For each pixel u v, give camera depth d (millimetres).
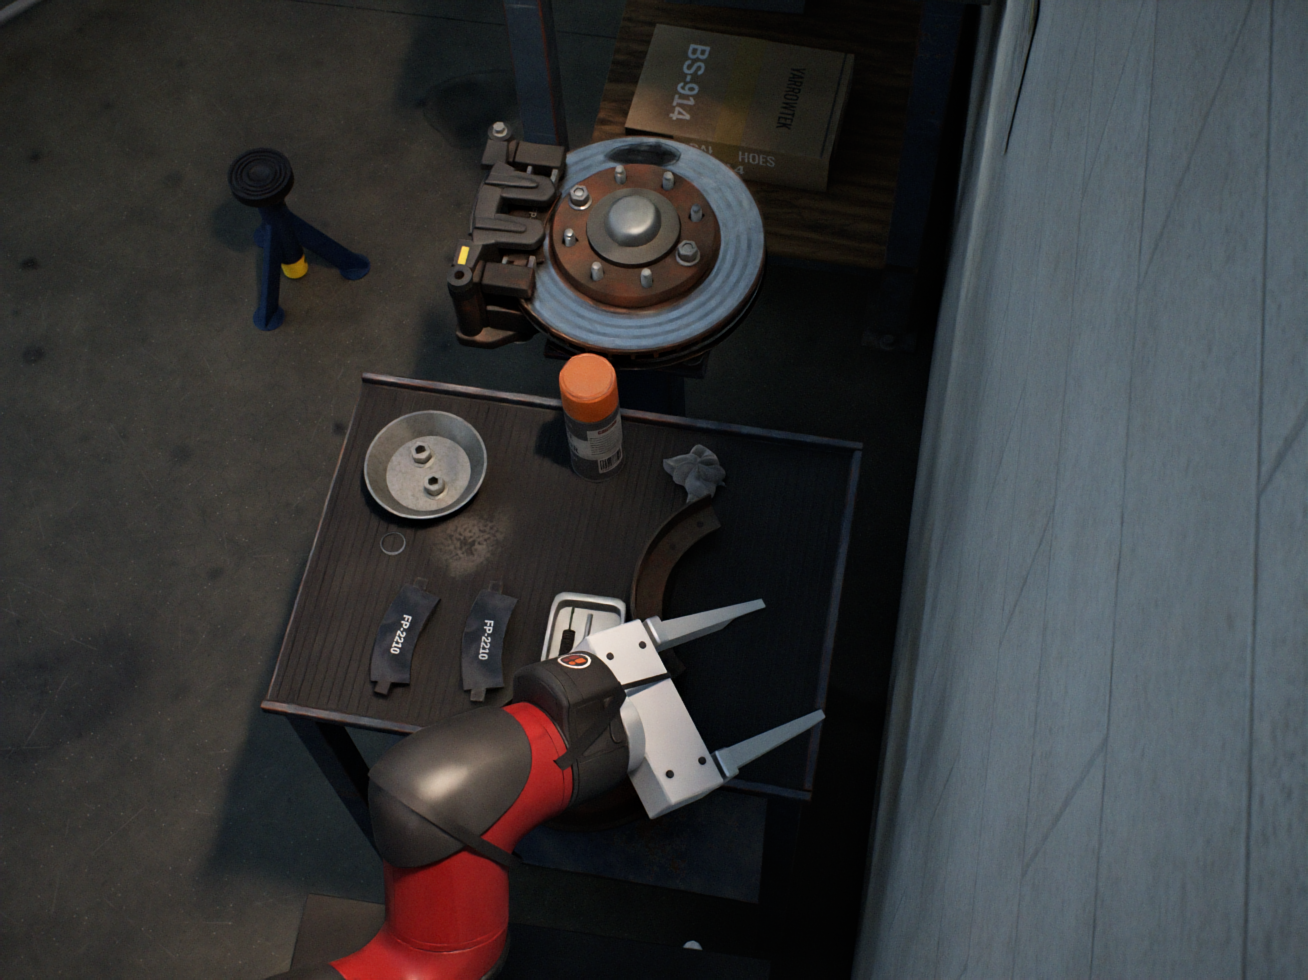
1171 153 698
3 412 3113
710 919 2638
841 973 2592
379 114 3395
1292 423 437
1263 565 445
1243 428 492
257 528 2982
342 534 2074
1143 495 642
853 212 2963
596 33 3468
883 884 2050
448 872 1120
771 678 1965
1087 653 722
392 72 3444
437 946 1142
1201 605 513
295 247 3127
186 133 3394
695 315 2145
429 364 3122
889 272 2934
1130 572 646
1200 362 570
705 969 1631
